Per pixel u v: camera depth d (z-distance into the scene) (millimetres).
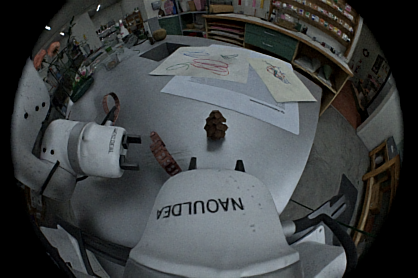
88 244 87
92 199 155
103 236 121
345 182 783
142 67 354
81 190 162
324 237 72
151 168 184
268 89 250
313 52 1030
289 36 793
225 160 183
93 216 138
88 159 100
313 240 76
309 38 780
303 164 167
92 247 85
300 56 1155
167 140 206
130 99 271
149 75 316
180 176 65
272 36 937
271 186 158
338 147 1020
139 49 487
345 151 973
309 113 215
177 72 301
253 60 317
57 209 727
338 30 394
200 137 204
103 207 150
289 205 847
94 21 1971
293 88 253
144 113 241
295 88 253
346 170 855
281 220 795
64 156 77
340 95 1512
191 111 232
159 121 227
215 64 308
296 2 549
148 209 153
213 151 191
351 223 479
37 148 487
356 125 1136
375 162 591
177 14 1622
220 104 233
